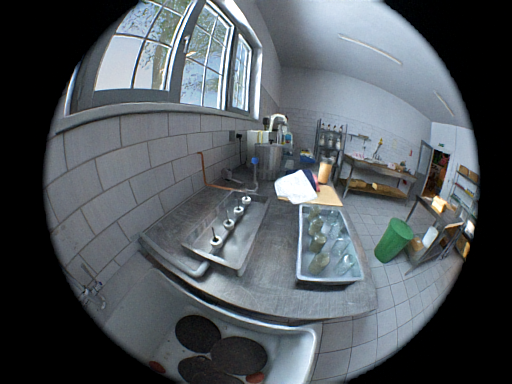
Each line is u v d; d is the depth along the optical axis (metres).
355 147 2.536
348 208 2.035
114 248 0.165
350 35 0.568
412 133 1.642
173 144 0.413
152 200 0.348
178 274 0.212
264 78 1.307
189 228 0.372
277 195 0.625
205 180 0.619
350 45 0.795
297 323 0.385
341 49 1.004
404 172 1.767
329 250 0.309
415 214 1.505
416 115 1.330
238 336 0.224
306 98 2.444
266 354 0.134
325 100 2.331
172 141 0.404
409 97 1.072
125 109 0.164
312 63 1.818
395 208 1.892
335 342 0.252
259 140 0.919
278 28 0.869
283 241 0.358
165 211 0.413
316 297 0.185
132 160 0.251
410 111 1.411
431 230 0.535
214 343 0.164
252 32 0.662
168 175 0.417
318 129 2.424
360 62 1.118
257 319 0.570
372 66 1.029
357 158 2.138
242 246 0.321
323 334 0.366
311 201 0.573
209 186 0.676
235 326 0.269
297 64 2.010
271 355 0.138
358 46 0.721
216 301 0.683
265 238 0.368
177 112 0.385
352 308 0.130
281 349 0.151
